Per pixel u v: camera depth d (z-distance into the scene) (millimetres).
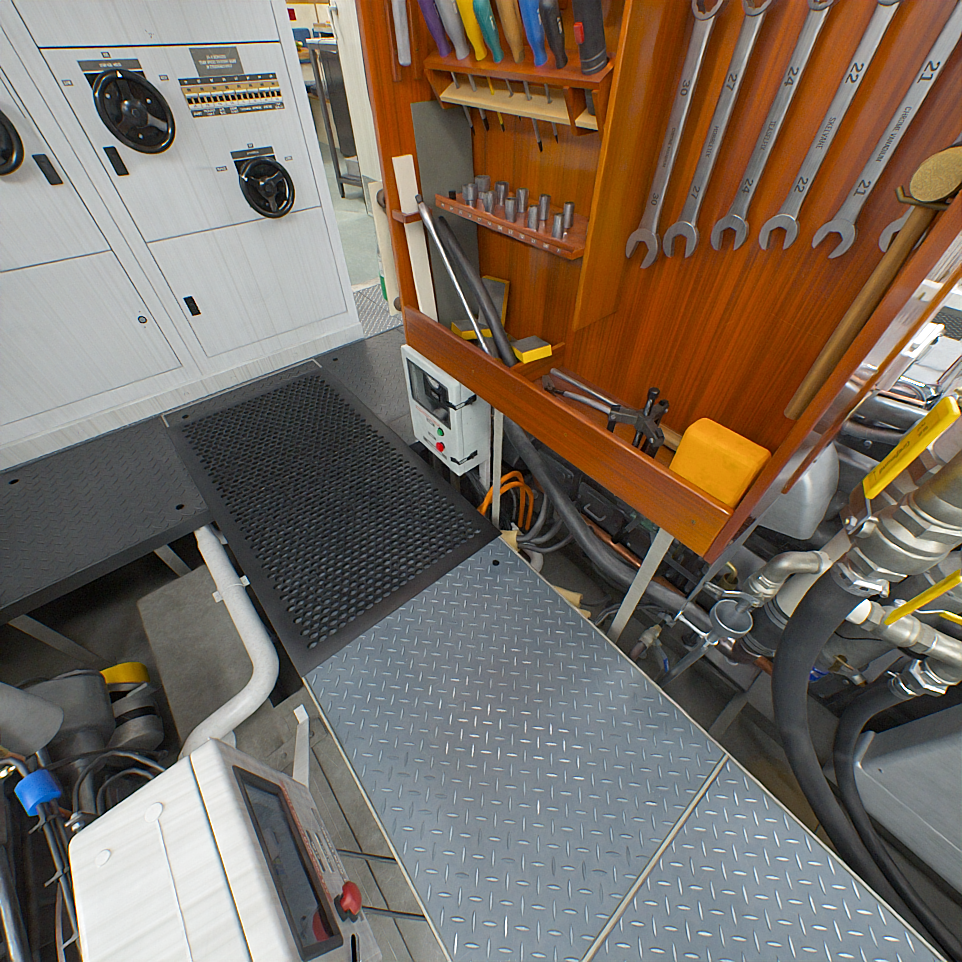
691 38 605
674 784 883
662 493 757
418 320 1128
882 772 978
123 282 1428
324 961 351
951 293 592
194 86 1295
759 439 825
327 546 1260
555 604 1146
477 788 880
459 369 1086
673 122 664
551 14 597
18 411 1447
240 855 340
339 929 413
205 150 1376
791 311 688
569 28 744
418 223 1021
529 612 1131
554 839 826
